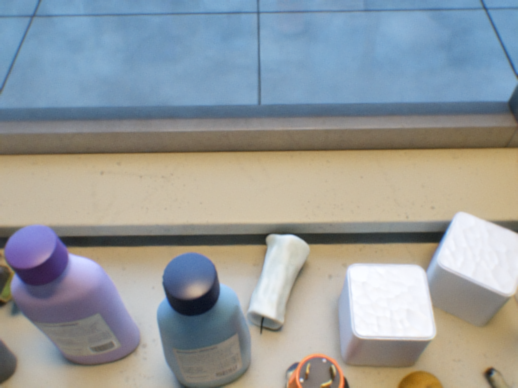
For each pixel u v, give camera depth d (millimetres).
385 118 694
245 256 689
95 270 482
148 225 652
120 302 538
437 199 665
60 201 672
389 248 693
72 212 662
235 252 693
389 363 590
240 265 681
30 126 696
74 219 655
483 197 666
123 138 698
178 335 455
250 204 665
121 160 713
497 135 697
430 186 678
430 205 659
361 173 693
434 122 689
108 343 562
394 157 709
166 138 699
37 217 658
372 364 594
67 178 696
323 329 626
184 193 677
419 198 666
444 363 599
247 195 674
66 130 690
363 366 599
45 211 663
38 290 454
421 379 556
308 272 673
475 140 705
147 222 651
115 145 710
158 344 618
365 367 598
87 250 699
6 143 706
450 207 657
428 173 691
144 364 604
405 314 541
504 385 568
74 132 689
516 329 623
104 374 598
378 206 660
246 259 687
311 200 667
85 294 474
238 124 692
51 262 428
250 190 678
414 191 673
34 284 438
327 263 681
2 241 710
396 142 708
